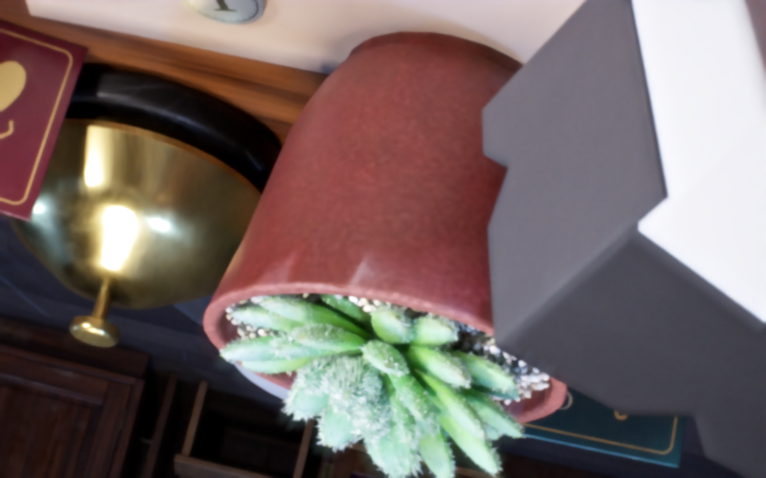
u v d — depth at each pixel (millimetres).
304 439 3862
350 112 373
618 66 60
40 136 423
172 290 457
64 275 456
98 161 433
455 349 380
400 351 371
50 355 3754
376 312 357
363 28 394
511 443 3823
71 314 3643
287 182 373
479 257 352
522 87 66
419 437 368
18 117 423
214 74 435
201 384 3883
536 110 64
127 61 439
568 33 65
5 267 3445
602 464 3827
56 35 433
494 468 375
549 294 57
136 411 3675
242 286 357
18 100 425
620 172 56
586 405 471
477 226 356
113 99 437
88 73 442
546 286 57
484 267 352
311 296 369
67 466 3610
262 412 4032
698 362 59
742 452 62
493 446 3875
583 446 466
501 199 63
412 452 373
